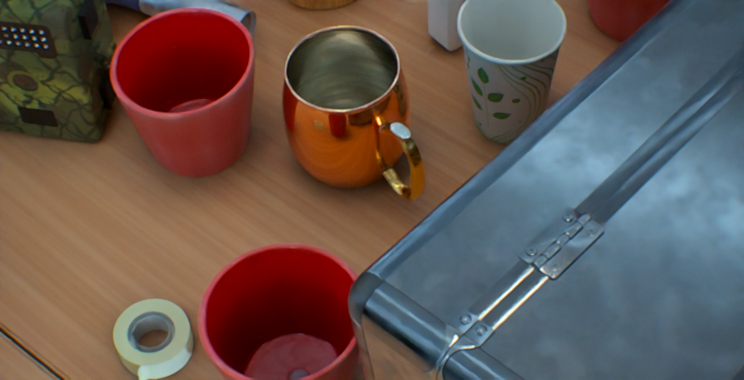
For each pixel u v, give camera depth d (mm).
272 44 1147
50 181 1072
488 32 1052
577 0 1163
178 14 1043
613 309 669
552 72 1021
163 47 1058
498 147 1072
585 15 1152
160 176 1070
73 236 1039
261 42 1149
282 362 957
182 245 1030
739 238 686
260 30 1157
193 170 1054
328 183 1041
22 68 1027
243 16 1117
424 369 679
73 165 1081
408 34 1147
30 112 1073
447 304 684
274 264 919
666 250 688
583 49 1129
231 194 1056
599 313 668
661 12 804
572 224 702
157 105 1086
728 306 660
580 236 699
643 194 713
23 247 1035
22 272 1021
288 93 994
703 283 671
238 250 1025
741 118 739
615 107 756
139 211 1051
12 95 1060
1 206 1060
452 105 1099
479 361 659
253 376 952
